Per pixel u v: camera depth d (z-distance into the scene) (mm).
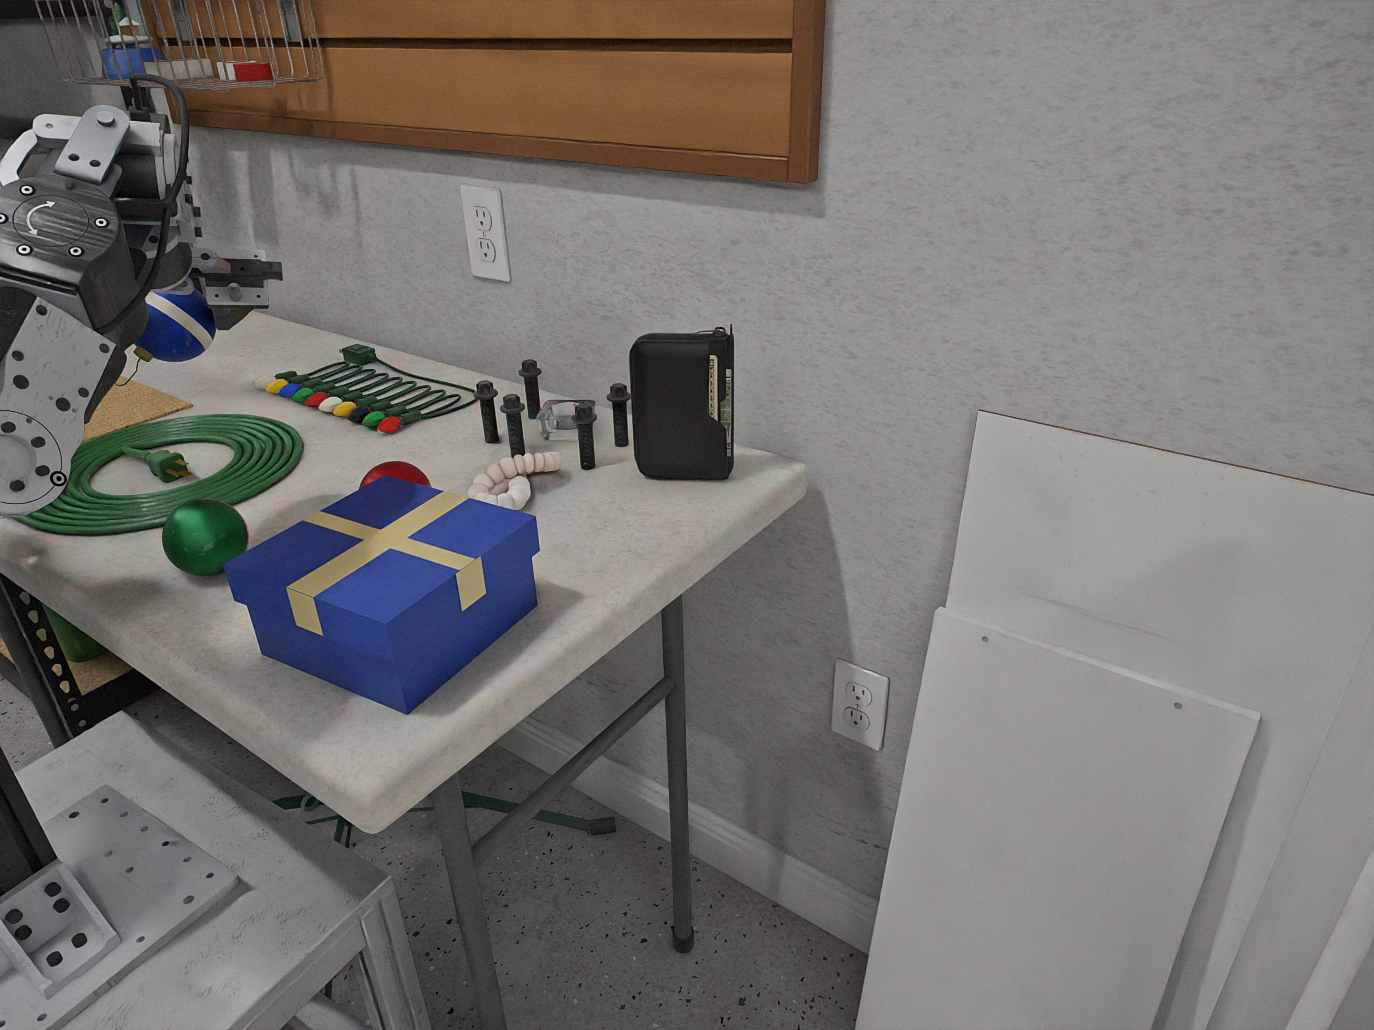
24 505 465
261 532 867
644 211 1005
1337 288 669
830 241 889
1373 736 515
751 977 1257
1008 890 988
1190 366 747
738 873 1387
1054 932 969
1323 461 719
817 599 1087
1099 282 762
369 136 1185
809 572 1077
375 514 721
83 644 1727
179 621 742
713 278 987
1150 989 923
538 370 1067
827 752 1185
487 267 1179
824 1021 1201
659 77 904
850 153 842
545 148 1022
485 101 1049
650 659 1322
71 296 499
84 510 895
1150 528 812
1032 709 919
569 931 1325
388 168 1221
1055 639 902
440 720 633
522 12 969
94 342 509
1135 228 730
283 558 665
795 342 959
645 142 945
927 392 894
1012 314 815
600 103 958
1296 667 781
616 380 1134
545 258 1120
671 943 1305
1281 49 632
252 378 1234
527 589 734
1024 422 845
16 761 1649
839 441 978
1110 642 870
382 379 1207
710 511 886
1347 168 638
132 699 1732
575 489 932
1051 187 754
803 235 904
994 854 987
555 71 975
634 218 1016
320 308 1451
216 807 920
